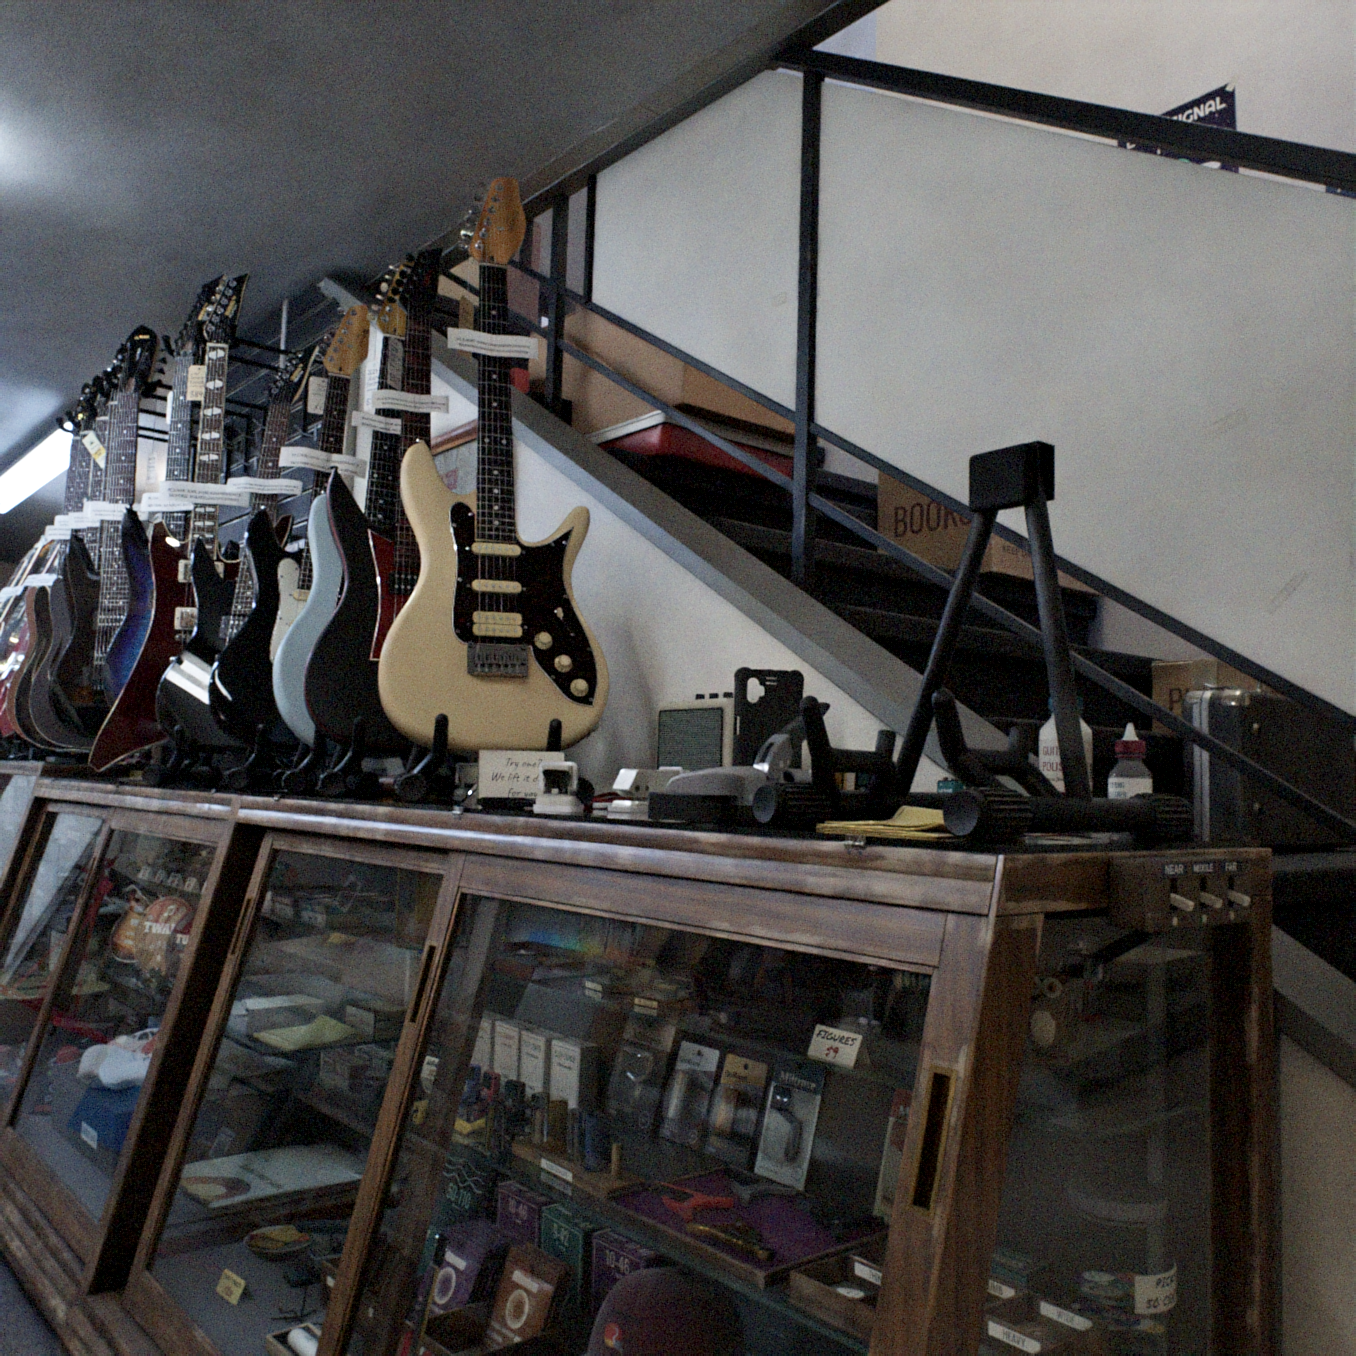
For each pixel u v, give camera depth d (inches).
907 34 132.82
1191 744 70.06
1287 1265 43.38
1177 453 56.66
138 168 97.75
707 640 70.49
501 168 96.05
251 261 115.07
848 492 122.64
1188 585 55.75
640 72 82.44
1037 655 83.28
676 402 89.76
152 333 117.51
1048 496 44.38
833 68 75.37
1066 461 61.22
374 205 102.96
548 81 83.84
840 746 61.84
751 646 67.57
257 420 127.98
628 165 92.90
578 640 67.24
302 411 117.36
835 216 75.24
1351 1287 41.72
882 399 71.08
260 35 79.52
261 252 113.00
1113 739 67.94
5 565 277.97
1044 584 42.46
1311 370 52.21
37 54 82.36
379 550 75.03
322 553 80.62
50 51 81.97
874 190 72.86
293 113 88.88
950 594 45.77
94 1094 91.63
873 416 71.52
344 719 70.73
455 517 67.81
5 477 197.27
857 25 138.86
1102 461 59.65
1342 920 61.94
